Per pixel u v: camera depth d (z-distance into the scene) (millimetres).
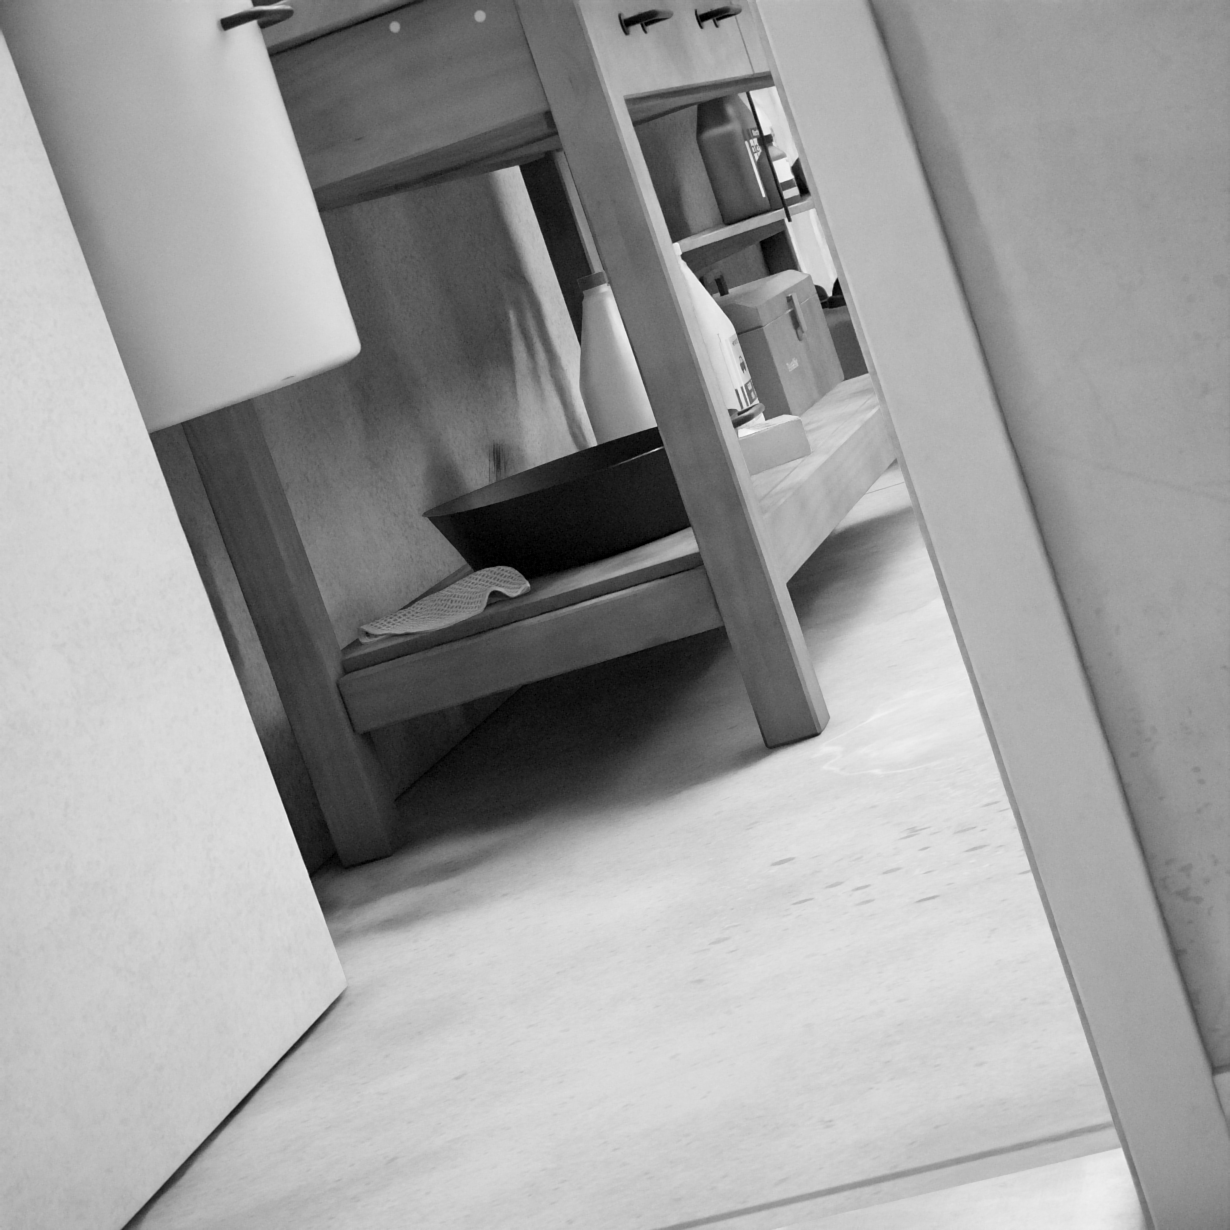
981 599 1414
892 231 1385
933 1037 1951
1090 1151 1653
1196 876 1435
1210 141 1358
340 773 3211
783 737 3091
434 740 3763
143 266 2616
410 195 4296
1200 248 1370
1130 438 1396
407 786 3630
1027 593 1409
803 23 1373
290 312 2680
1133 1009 1442
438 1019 2444
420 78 3034
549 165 4683
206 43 2645
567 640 3132
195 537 3242
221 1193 2154
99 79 2591
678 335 3021
